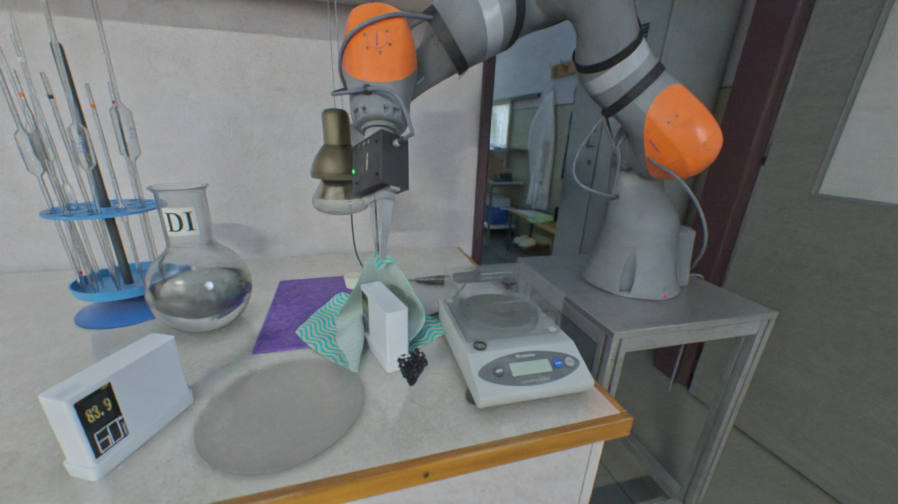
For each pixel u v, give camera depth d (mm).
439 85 962
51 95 518
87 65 757
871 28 1032
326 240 1023
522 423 439
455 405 465
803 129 1196
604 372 733
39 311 663
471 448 402
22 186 797
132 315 639
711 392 1568
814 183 1180
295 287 785
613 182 853
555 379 466
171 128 834
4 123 753
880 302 1057
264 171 918
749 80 1346
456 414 450
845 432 1155
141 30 761
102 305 657
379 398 473
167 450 389
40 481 352
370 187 561
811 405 1234
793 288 1257
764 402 1372
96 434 350
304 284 801
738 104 1389
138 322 632
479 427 431
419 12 883
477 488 447
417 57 679
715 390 1551
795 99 1210
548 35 3200
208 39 796
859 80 1069
